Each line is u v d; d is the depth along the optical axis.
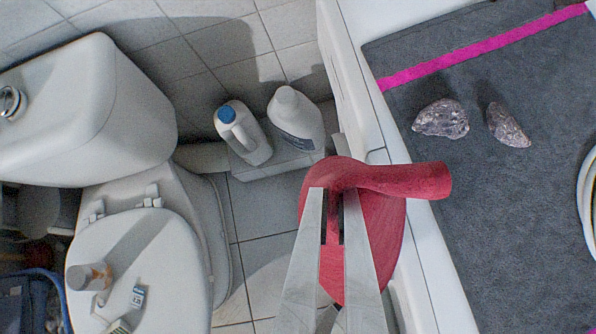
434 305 0.330
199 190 1.175
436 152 0.356
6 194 1.317
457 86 0.366
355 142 0.433
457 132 0.346
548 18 0.366
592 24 0.356
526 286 0.316
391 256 0.273
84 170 0.742
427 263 0.340
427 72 0.374
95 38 0.606
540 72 0.355
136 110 0.692
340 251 0.192
